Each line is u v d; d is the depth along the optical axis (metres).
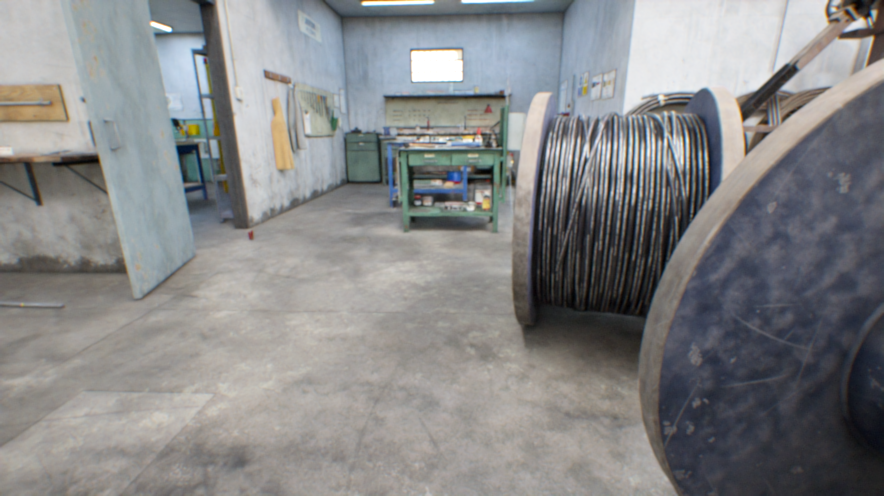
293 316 2.237
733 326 0.709
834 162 0.627
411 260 3.183
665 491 1.139
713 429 0.771
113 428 1.400
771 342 0.717
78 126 2.660
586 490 1.144
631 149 1.565
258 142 4.446
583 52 6.020
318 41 6.245
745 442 0.779
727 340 0.716
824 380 0.739
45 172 2.762
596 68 5.423
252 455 1.278
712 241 0.664
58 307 2.370
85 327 2.131
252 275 2.881
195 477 1.199
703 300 0.695
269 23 4.680
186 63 7.758
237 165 4.068
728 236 0.662
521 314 1.806
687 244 0.705
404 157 3.840
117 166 2.321
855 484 0.807
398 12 7.150
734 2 4.156
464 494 1.135
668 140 1.532
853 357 0.718
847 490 0.811
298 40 5.501
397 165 3.865
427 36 7.414
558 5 6.828
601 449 1.290
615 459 1.250
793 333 0.712
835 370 0.733
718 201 0.680
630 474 1.196
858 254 0.669
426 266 3.039
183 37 7.627
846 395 0.740
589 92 5.720
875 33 3.562
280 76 4.925
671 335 0.714
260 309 2.328
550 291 1.818
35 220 2.867
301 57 5.606
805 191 0.640
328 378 1.673
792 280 0.683
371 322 2.159
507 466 1.228
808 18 4.164
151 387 1.624
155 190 2.740
